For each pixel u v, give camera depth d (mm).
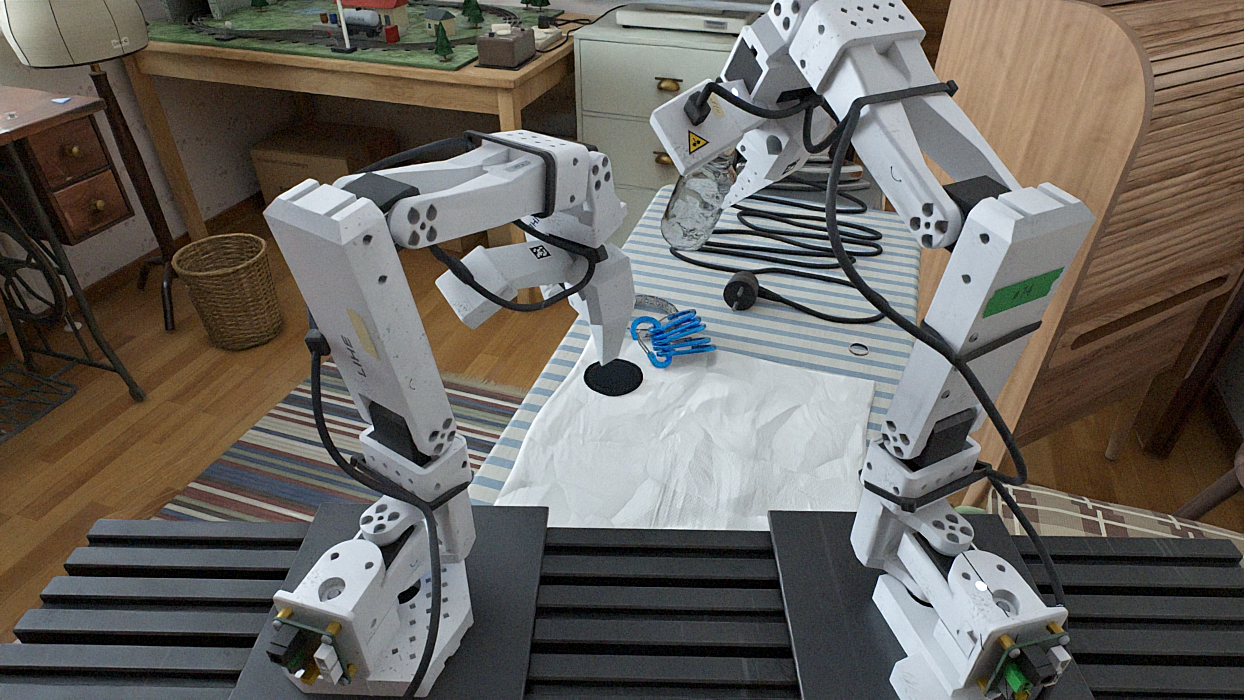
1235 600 455
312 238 299
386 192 320
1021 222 292
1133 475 1815
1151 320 1408
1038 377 1291
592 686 416
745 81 402
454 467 396
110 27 1912
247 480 1783
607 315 474
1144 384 1666
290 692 399
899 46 354
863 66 343
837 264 870
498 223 361
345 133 2914
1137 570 473
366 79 2121
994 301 311
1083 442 1911
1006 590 367
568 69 2357
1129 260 1279
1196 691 408
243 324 2180
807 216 977
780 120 419
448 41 1999
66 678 418
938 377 341
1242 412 1873
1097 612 448
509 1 2665
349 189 324
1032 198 305
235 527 499
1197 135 1165
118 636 436
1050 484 1790
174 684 416
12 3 1786
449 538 426
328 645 349
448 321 2363
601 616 452
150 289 2517
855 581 458
